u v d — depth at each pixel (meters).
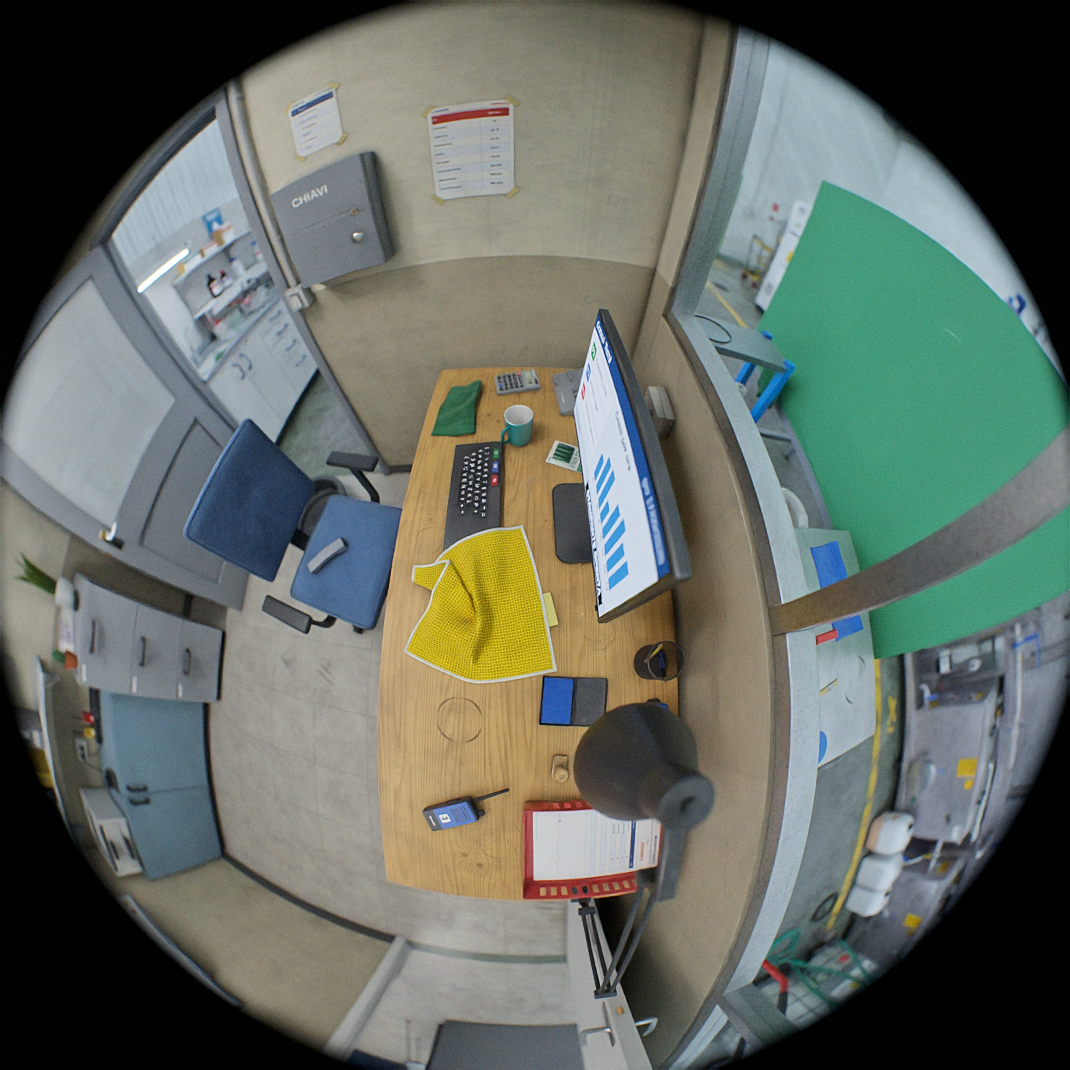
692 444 0.637
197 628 1.035
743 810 0.320
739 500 0.474
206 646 1.084
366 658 1.324
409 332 0.903
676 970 0.194
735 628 0.467
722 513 0.527
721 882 0.277
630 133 0.287
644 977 0.255
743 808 0.322
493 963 0.618
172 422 0.740
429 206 0.495
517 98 0.208
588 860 0.471
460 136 0.304
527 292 0.794
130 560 0.566
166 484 0.779
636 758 0.238
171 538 0.838
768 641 0.382
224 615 1.335
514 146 0.349
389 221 0.513
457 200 0.491
